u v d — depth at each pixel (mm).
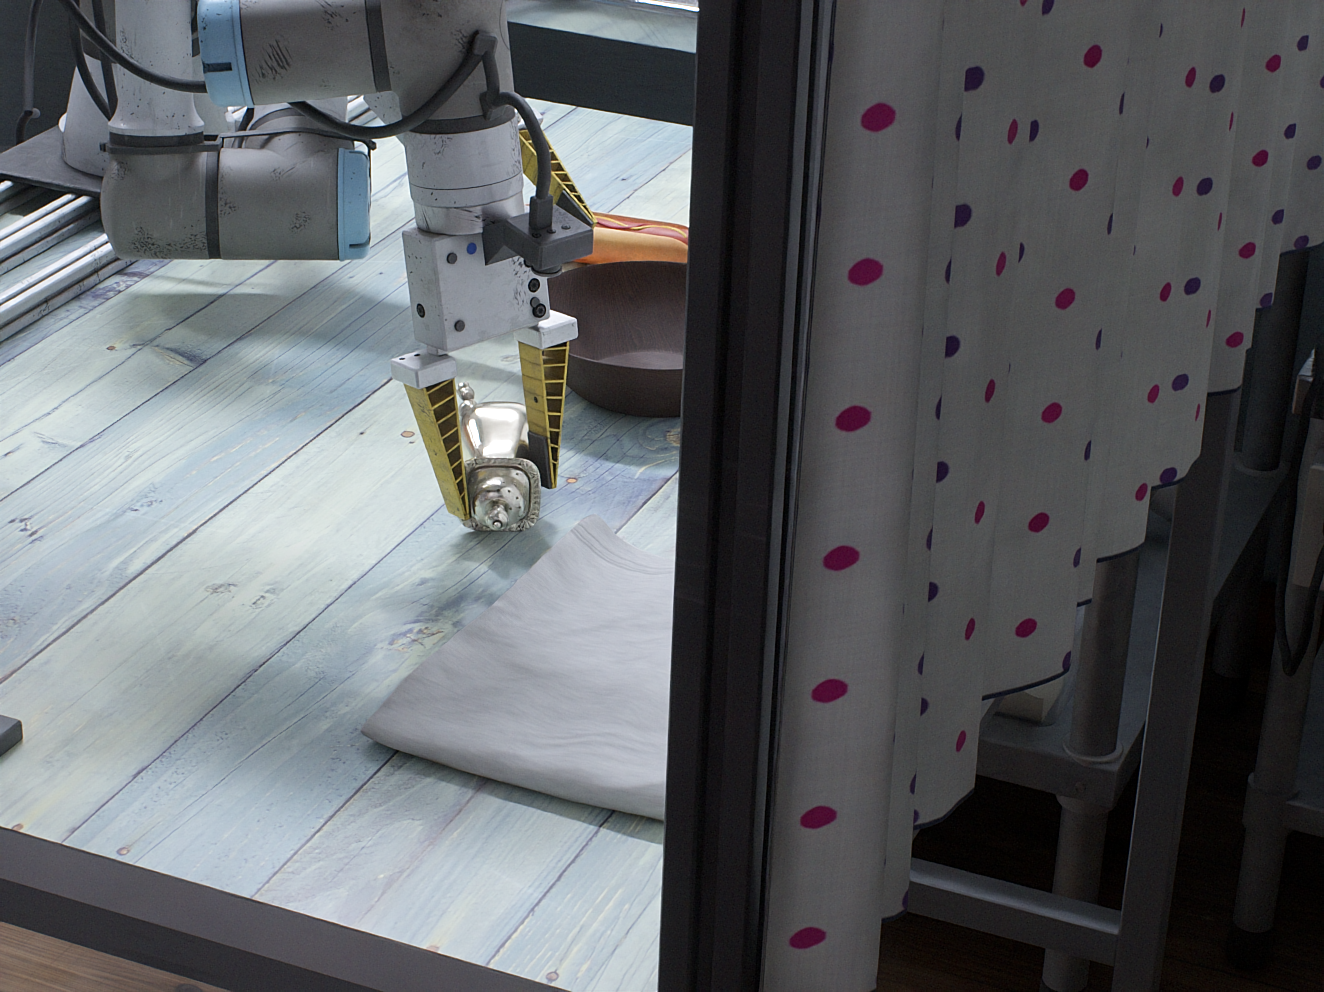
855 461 1112
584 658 1483
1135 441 1593
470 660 1468
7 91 3678
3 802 1356
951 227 1152
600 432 1752
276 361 1832
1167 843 2316
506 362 1843
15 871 1346
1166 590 2223
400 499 1660
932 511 1209
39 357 1824
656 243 1969
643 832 1352
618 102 3319
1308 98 2010
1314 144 2033
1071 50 1319
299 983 1315
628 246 1972
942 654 1323
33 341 1847
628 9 2305
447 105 1510
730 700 1141
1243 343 1827
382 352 1851
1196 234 1637
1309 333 3085
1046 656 1485
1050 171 1343
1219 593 2751
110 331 1866
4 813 1348
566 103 3348
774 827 1169
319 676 1473
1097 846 2504
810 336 1063
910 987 2656
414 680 1439
